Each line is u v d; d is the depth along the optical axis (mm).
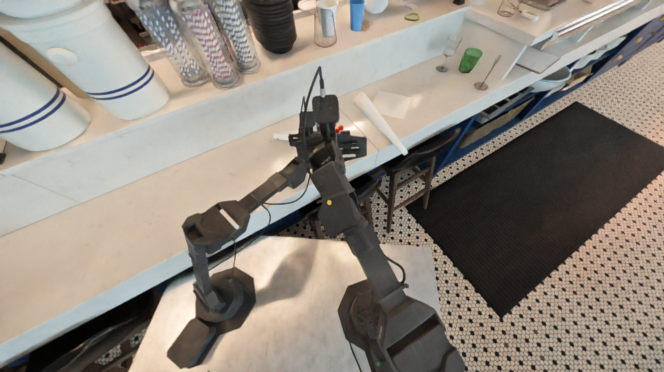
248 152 881
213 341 680
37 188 673
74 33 485
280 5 700
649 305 1329
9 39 583
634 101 2286
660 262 1455
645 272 1426
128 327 726
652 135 2035
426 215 1679
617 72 2557
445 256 1519
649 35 2210
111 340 685
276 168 833
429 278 764
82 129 651
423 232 1615
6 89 507
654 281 1396
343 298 731
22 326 582
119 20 1935
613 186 1760
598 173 1829
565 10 998
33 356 757
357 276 775
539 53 1183
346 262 801
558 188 1766
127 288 674
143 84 634
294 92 900
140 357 672
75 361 624
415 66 1164
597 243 1533
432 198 1755
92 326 804
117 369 950
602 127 2101
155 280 722
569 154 1943
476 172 1874
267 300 744
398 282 331
